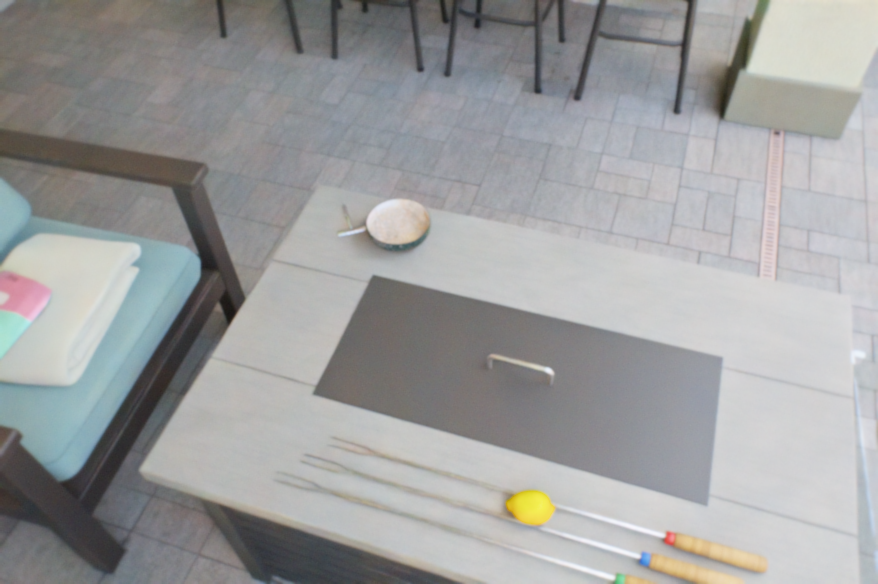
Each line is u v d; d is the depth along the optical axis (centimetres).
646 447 119.7
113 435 162.9
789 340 132.6
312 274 146.0
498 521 112.8
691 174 252.6
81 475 157.1
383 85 290.8
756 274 223.4
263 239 239.0
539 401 125.7
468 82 290.3
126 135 275.3
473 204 246.6
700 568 105.3
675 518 112.3
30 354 155.5
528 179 253.5
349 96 286.9
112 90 293.7
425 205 246.9
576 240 149.7
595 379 128.2
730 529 111.0
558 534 110.3
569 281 142.9
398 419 124.6
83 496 155.4
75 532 154.2
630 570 107.6
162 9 332.1
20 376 155.7
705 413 123.3
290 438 122.9
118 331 167.0
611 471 117.2
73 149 177.6
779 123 263.7
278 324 138.3
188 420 125.7
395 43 309.5
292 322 138.5
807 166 253.3
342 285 143.9
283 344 135.3
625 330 135.0
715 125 268.9
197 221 179.8
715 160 256.7
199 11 330.2
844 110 252.5
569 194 248.2
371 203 158.4
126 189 256.3
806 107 256.0
